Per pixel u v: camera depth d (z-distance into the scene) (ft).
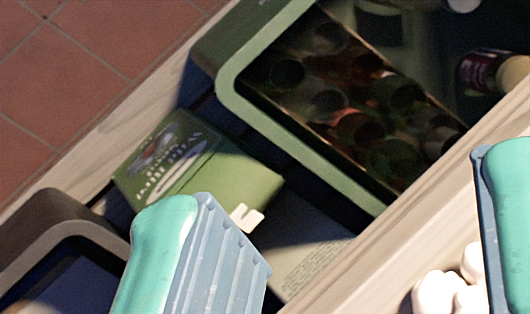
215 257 0.444
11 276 2.834
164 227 0.437
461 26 4.100
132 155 3.824
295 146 3.000
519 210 0.363
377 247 1.472
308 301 1.697
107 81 4.114
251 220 3.135
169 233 0.433
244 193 3.111
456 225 1.441
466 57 4.084
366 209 3.149
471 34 4.127
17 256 3.051
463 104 4.219
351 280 1.453
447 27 4.081
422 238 1.429
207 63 3.307
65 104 4.087
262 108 3.919
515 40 4.205
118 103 3.786
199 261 0.425
